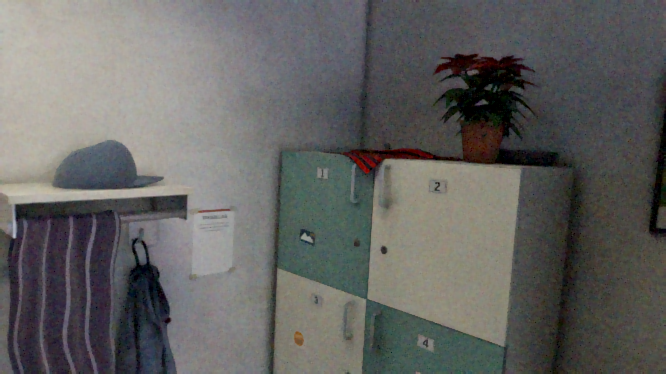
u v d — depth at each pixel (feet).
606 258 4.266
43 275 2.920
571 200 4.385
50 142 3.455
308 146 5.521
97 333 3.210
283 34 5.042
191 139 4.337
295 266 5.022
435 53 5.422
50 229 2.937
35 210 3.378
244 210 4.899
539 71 4.614
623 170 4.144
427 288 3.862
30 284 2.845
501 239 3.401
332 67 5.688
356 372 4.459
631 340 4.153
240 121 4.736
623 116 4.127
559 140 4.509
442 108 5.387
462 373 3.667
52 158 3.476
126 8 3.764
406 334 4.030
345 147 6.039
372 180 4.226
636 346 4.128
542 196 3.707
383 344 4.213
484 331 3.523
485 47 4.994
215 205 4.617
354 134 6.151
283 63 5.087
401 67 5.764
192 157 4.365
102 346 3.242
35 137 3.378
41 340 2.943
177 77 4.164
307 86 5.401
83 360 3.180
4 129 3.231
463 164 3.662
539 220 3.715
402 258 4.028
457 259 3.657
